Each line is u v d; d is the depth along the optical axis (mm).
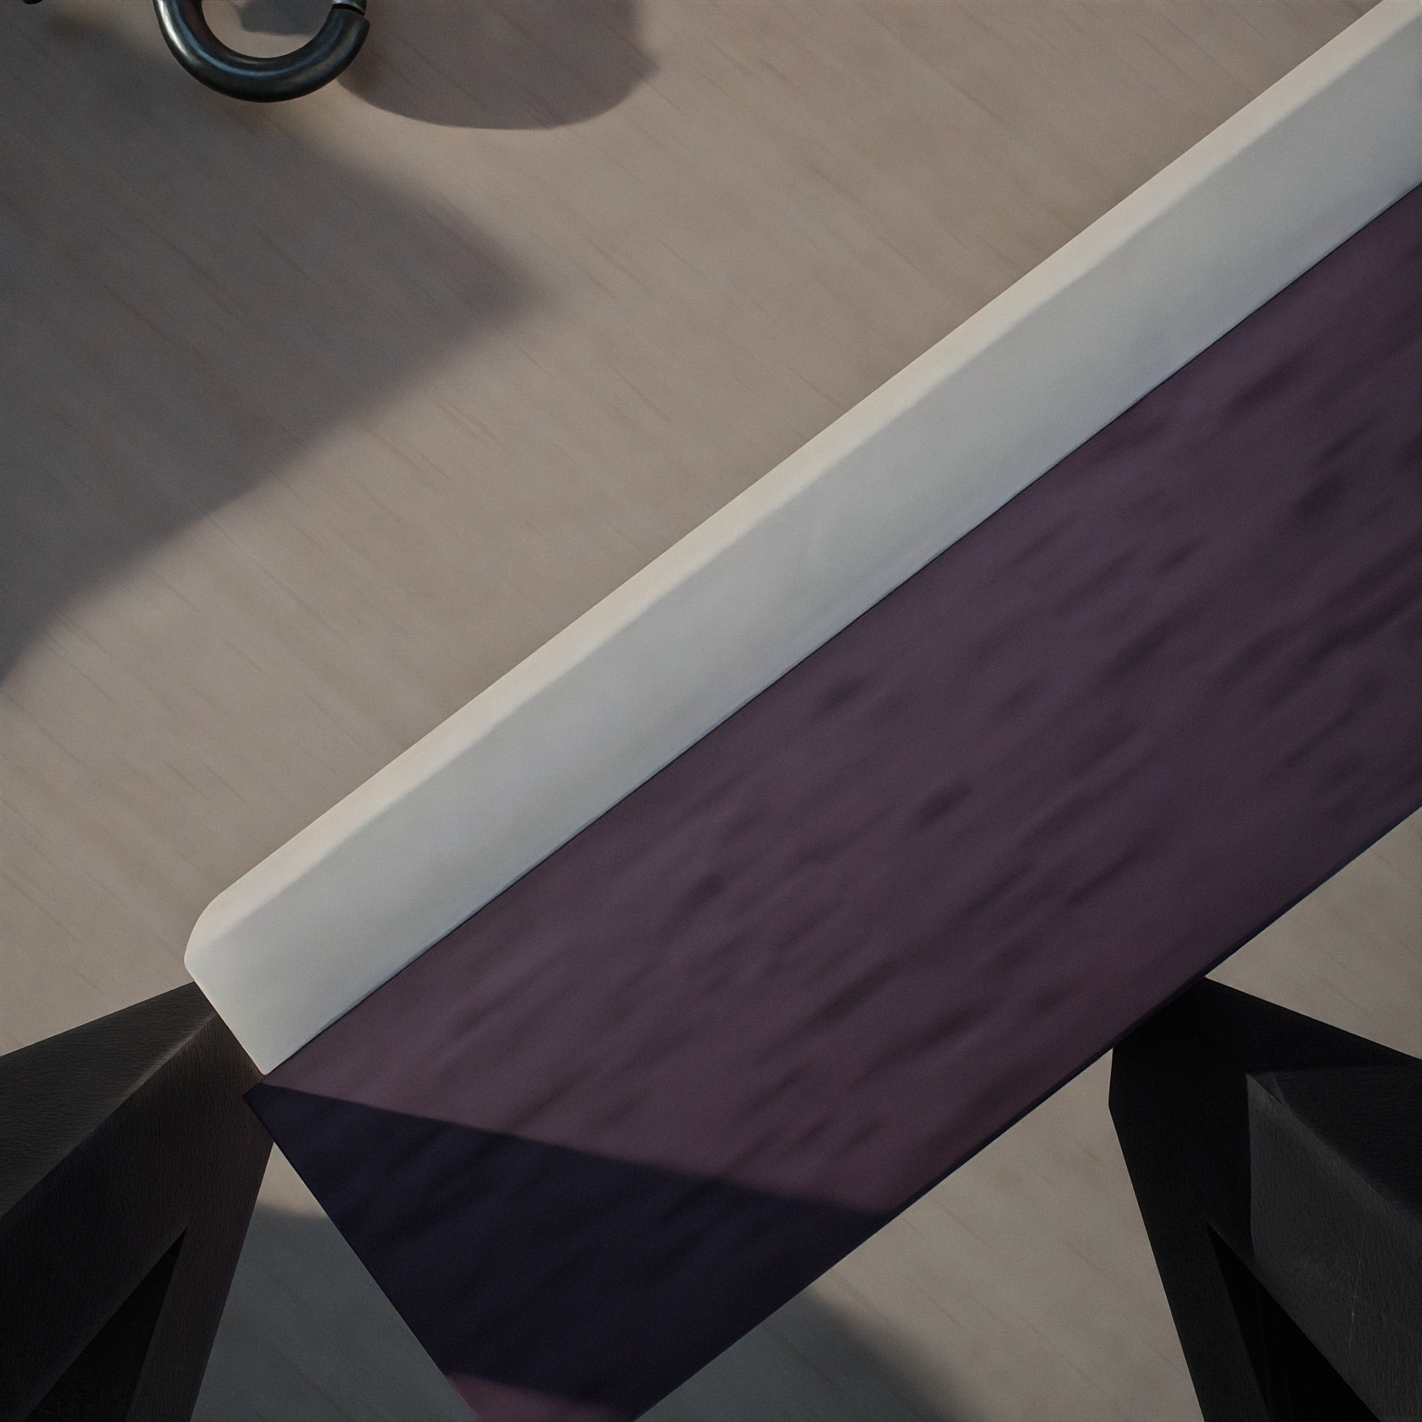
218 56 265
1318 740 121
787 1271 119
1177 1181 134
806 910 122
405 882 124
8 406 267
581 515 268
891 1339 257
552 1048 122
